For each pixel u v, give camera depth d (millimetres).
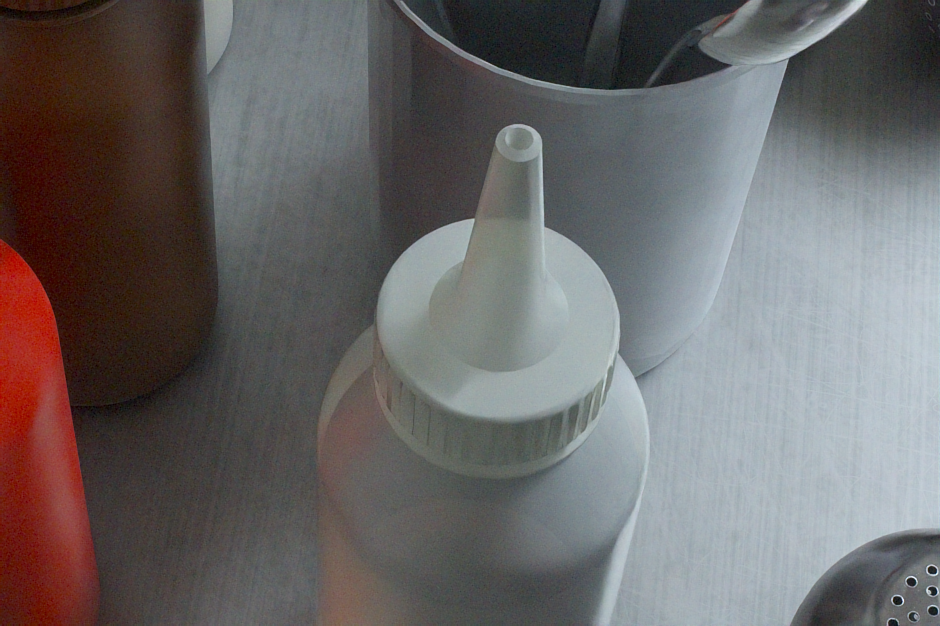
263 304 596
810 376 594
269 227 608
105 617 549
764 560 567
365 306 597
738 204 556
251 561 559
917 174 629
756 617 559
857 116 638
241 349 589
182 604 552
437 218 540
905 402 592
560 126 492
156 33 486
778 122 635
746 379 593
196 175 529
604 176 507
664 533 569
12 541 470
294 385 584
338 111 628
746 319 602
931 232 619
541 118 491
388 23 505
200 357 587
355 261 604
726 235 562
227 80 632
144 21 484
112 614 549
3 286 446
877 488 579
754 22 447
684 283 561
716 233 553
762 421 587
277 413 580
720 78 483
